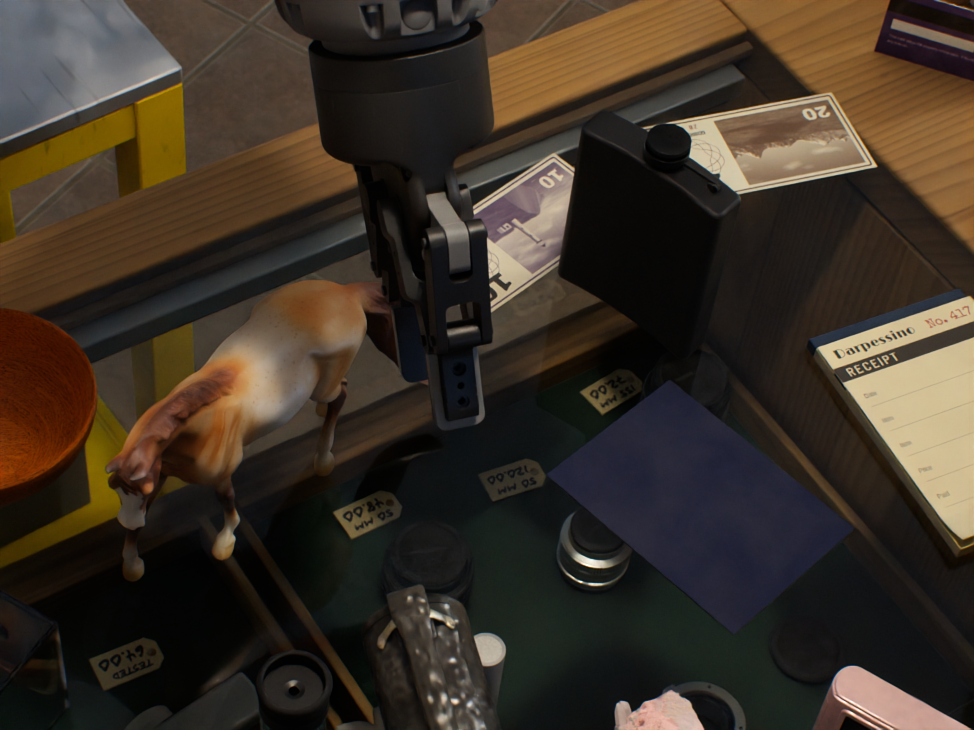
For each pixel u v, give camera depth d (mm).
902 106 1321
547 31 2704
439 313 861
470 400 903
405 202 877
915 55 1342
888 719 968
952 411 1155
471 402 904
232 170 1240
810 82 1329
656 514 1107
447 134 862
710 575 1085
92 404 1057
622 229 1144
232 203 1224
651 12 1358
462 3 840
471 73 863
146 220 1210
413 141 858
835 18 1369
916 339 1186
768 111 1308
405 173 869
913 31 1329
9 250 1188
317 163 1250
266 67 2621
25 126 1427
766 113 1307
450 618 804
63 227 1202
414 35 837
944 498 1117
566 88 1307
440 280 853
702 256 1105
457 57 855
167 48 2629
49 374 1101
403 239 887
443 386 900
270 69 2619
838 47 1351
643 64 1327
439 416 910
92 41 1484
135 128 1495
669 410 1151
